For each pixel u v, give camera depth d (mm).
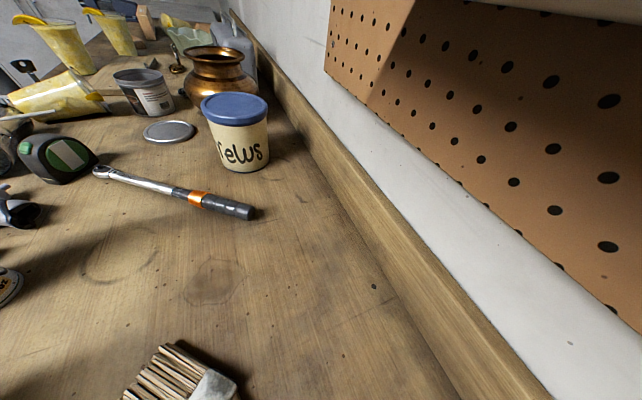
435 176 204
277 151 463
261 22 715
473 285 192
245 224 318
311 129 431
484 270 179
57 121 433
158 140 419
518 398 154
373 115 271
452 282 200
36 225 274
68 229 276
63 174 320
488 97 130
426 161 210
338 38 268
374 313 254
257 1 702
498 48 120
